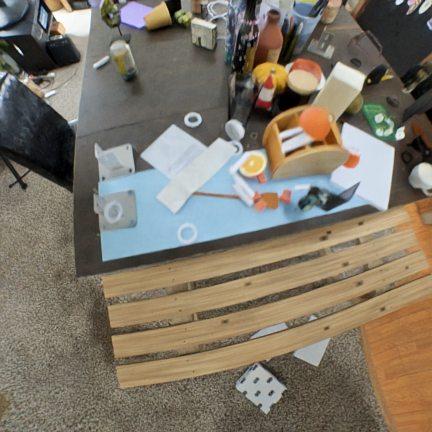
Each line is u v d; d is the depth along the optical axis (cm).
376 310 69.9
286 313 70.6
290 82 50.1
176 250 48.6
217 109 60.6
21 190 151.2
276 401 105.7
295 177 54.0
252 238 49.5
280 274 74.6
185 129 58.4
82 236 49.4
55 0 222.0
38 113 75.4
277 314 70.6
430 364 114.5
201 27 62.6
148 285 73.5
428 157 52.6
